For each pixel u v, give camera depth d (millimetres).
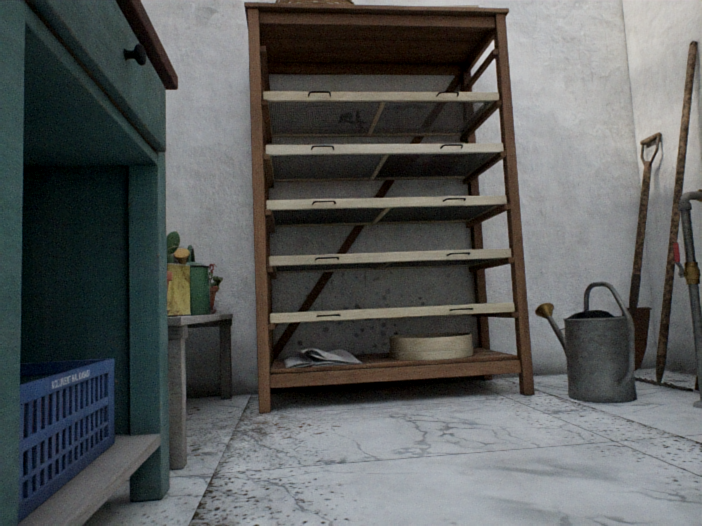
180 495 989
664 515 803
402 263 2075
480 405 1715
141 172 1022
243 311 2205
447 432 1378
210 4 2319
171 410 1165
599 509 837
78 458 753
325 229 2279
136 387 982
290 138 2300
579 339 1723
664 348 1946
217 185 2244
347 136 2300
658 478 965
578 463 1072
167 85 1094
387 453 1208
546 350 2336
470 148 1934
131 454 839
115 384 999
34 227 1010
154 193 1021
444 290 2311
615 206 2444
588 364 1696
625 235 2435
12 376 437
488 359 1881
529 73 2460
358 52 2241
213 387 2161
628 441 1216
